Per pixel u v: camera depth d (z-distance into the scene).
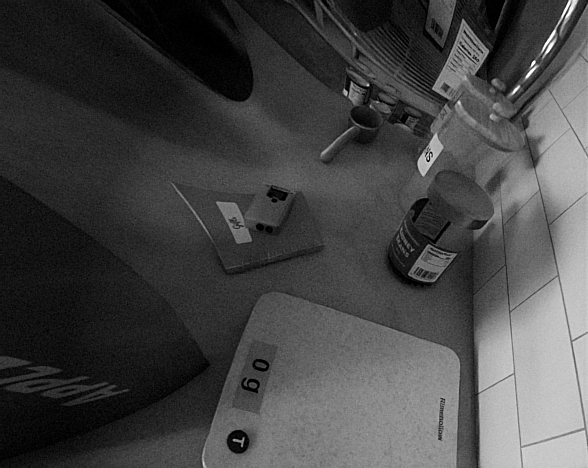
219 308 0.191
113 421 0.138
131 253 0.167
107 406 0.130
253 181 0.238
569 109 0.330
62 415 0.121
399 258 0.309
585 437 0.220
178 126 0.214
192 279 0.182
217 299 0.191
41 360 0.101
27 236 0.080
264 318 0.206
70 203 0.164
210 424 0.166
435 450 0.277
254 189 0.237
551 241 0.299
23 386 0.105
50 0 0.206
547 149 0.348
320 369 0.230
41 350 0.099
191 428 0.157
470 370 0.363
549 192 0.321
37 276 0.086
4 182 0.074
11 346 0.095
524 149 0.400
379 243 0.336
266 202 0.221
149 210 0.181
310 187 0.287
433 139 0.305
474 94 0.322
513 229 0.366
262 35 0.312
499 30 0.779
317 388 0.224
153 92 0.214
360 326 0.269
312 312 0.239
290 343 0.218
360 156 0.357
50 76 0.186
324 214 0.293
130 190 0.180
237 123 0.247
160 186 0.190
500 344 0.332
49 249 0.083
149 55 0.225
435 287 0.372
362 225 0.326
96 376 0.115
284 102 0.295
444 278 0.388
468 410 0.341
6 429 0.115
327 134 0.326
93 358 0.109
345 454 0.222
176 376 0.149
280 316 0.217
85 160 0.175
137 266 0.166
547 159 0.342
